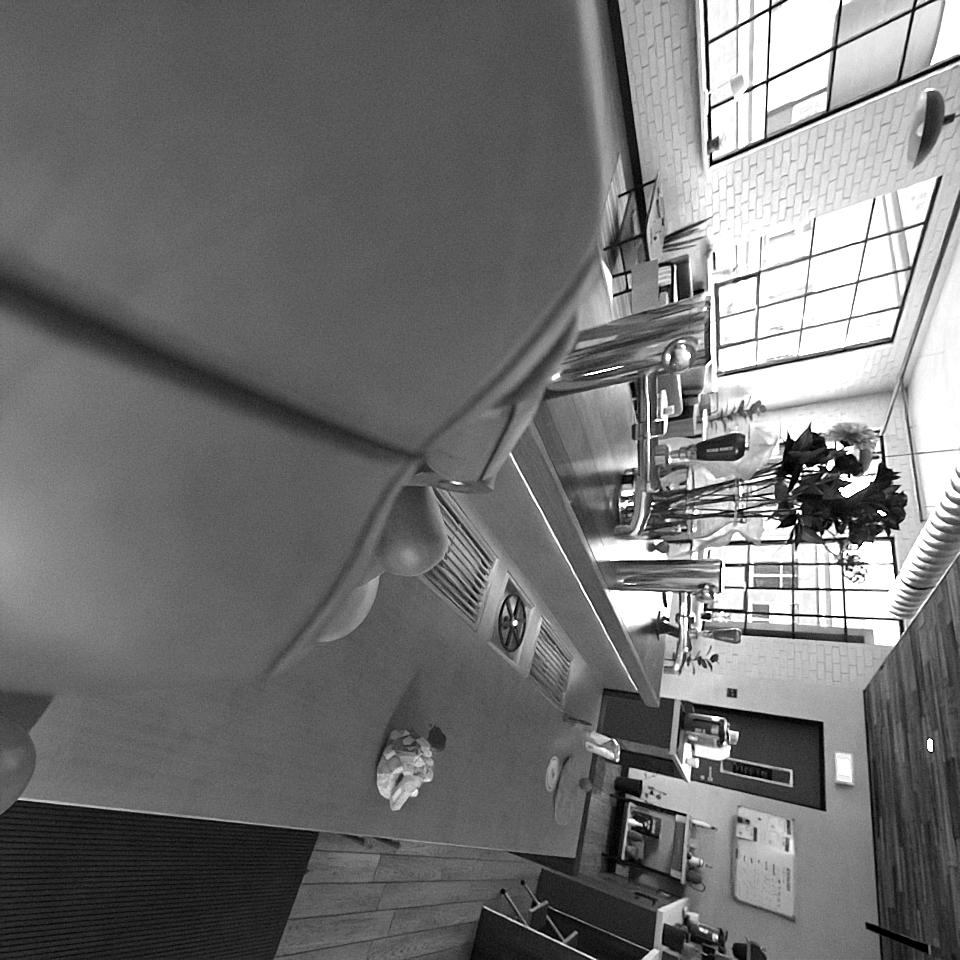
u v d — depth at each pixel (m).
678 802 5.457
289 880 1.572
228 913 1.387
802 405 7.265
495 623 0.926
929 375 5.758
